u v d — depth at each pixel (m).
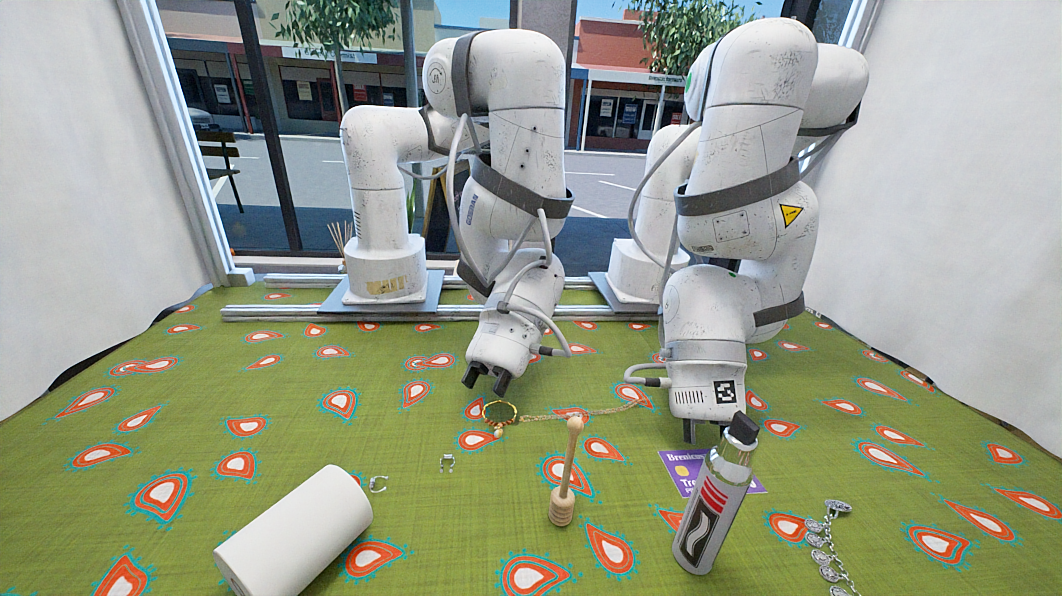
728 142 0.331
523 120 0.364
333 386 0.463
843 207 0.681
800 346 0.613
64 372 1.389
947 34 0.533
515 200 0.392
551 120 0.371
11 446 0.361
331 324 0.595
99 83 0.494
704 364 0.369
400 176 0.578
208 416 0.409
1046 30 0.436
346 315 0.603
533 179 0.385
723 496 0.253
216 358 0.501
